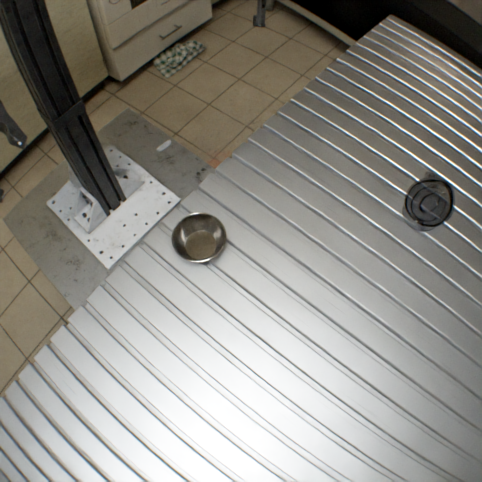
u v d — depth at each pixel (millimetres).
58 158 1545
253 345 507
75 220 878
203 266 551
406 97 688
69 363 505
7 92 1219
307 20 1917
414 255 564
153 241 567
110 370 503
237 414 470
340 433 458
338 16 1671
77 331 513
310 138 642
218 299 532
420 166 622
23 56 451
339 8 1704
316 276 558
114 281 542
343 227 575
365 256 557
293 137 643
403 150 639
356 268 549
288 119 664
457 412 460
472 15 1086
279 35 1853
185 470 439
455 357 493
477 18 1075
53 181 935
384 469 444
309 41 1835
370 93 693
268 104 1646
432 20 1718
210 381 499
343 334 523
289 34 1858
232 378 489
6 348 1216
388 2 1763
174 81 1712
